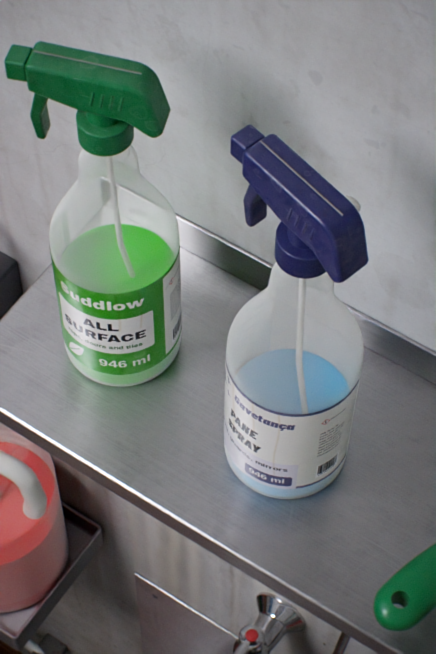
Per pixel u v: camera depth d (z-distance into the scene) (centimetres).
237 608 161.4
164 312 97.3
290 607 150.9
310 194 76.3
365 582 94.5
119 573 176.7
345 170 92.0
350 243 76.3
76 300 94.8
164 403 102.3
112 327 96.1
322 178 77.0
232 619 165.0
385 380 103.5
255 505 97.7
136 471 99.2
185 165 102.5
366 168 90.6
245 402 89.2
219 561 154.1
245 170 78.6
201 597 165.7
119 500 158.3
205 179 102.3
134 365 100.3
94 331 96.9
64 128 108.5
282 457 92.4
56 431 100.9
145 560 167.6
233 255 106.7
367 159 89.9
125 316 95.1
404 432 101.1
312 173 77.1
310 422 88.7
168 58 94.4
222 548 96.1
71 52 82.1
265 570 95.0
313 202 76.0
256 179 78.2
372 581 94.5
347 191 93.5
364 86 85.0
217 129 97.0
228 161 99.0
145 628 185.8
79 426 101.2
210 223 106.1
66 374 103.7
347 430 93.6
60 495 168.6
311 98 88.8
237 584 155.9
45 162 113.9
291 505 97.7
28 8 99.6
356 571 94.9
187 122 98.5
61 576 162.5
